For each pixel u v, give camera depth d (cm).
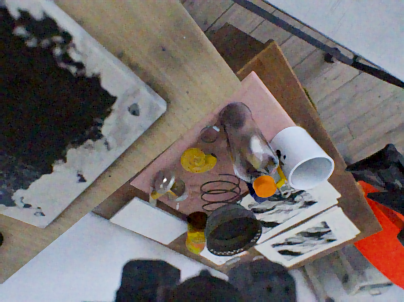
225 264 98.6
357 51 46.2
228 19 94.4
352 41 44.9
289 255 100.0
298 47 104.5
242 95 50.4
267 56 45.8
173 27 20.2
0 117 21.5
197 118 26.1
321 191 74.3
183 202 70.3
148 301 14.5
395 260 110.2
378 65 48.6
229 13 93.1
